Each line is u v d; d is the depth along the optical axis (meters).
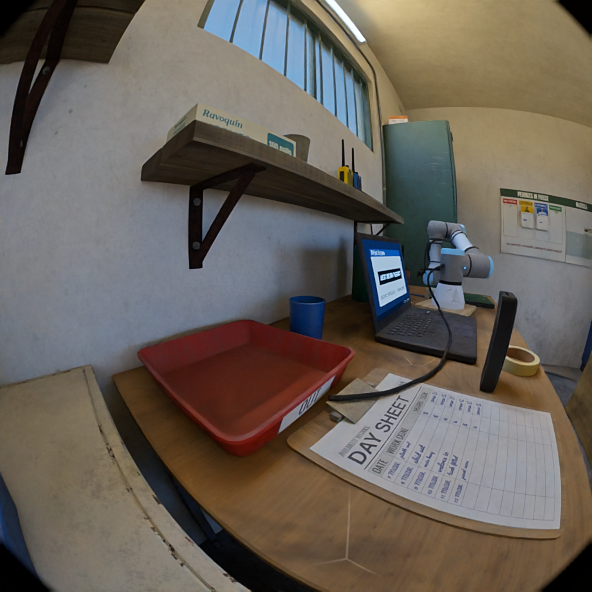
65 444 0.121
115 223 0.301
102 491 0.095
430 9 0.540
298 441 0.224
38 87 0.103
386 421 0.248
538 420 0.169
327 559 0.092
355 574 0.075
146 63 0.246
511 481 0.109
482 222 1.736
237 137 0.247
